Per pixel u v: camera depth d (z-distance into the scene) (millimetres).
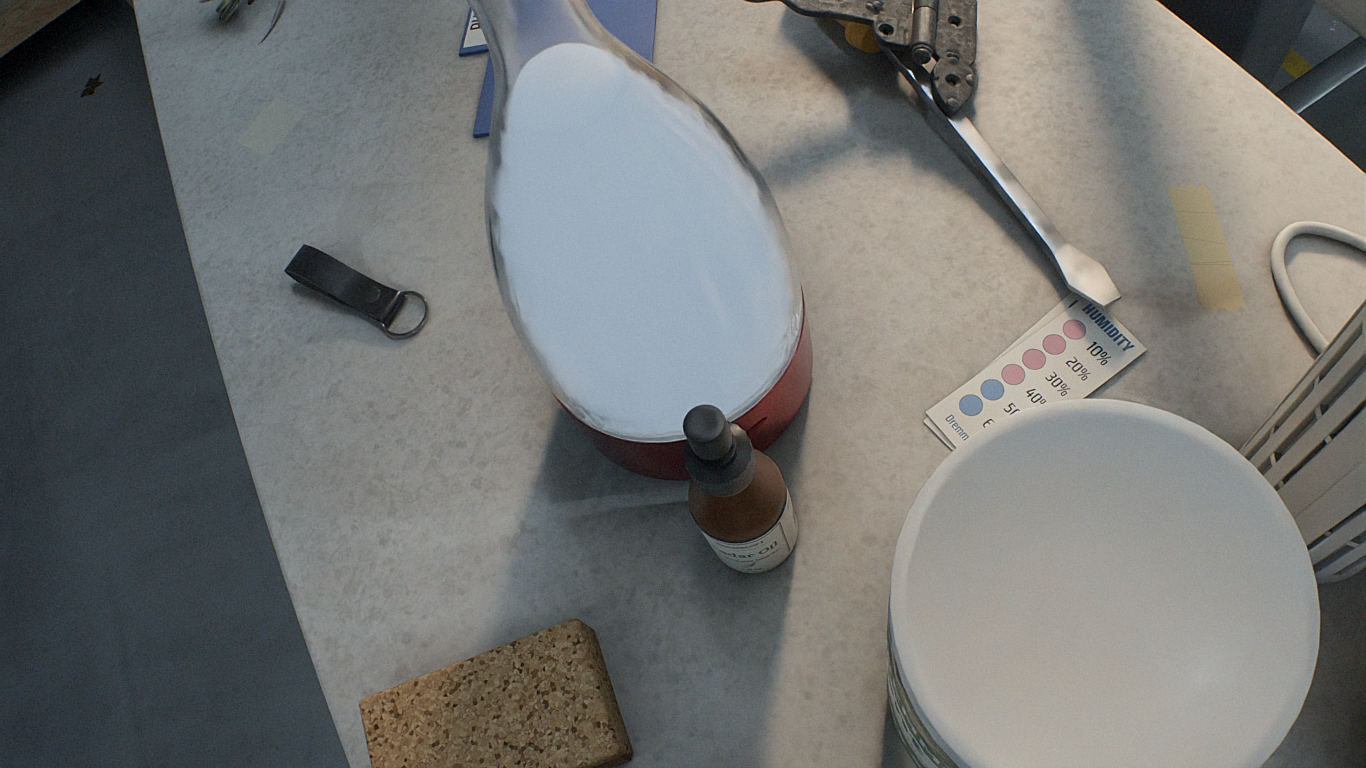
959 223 467
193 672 1264
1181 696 205
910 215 475
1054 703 212
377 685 423
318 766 1166
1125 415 238
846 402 437
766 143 516
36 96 2042
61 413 1546
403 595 441
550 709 373
